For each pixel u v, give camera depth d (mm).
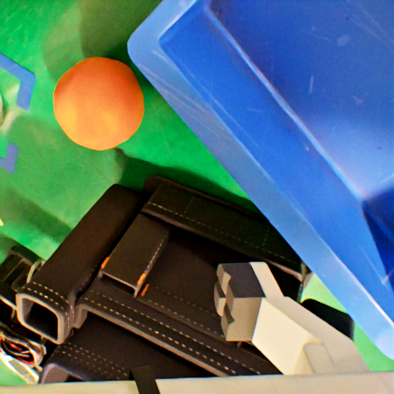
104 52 295
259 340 128
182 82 197
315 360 103
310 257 217
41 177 395
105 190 367
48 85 333
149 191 337
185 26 218
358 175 253
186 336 243
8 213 450
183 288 268
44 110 349
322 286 317
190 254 290
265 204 212
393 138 233
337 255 211
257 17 231
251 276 130
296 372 109
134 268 263
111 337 274
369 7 206
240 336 130
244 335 130
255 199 213
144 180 341
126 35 281
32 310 279
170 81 200
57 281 264
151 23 189
